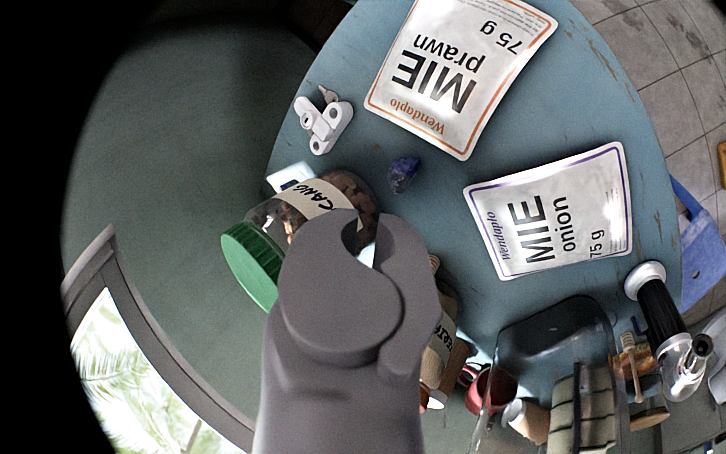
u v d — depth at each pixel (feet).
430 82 0.448
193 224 0.705
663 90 1.237
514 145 0.550
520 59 0.371
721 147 1.013
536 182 0.533
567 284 0.748
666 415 0.602
